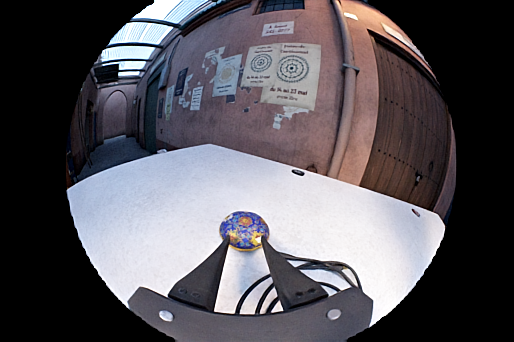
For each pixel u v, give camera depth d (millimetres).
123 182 197
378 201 311
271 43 677
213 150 623
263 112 898
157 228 138
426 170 335
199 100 1165
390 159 593
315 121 752
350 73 465
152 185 239
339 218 237
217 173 380
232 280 102
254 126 963
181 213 191
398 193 577
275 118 871
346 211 263
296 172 465
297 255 149
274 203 278
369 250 132
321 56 569
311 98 716
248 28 679
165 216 170
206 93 1098
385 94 476
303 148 840
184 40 1065
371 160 653
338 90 613
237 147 1088
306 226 213
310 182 415
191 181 306
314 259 129
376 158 662
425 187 348
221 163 466
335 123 693
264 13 535
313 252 154
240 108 974
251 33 695
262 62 770
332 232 195
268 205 268
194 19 692
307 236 188
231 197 276
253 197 290
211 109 1117
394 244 115
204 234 164
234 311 59
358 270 99
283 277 52
